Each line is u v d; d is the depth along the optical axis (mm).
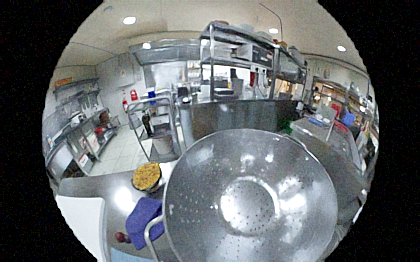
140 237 97
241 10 676
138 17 533
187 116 962
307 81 1887
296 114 1699
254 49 874
